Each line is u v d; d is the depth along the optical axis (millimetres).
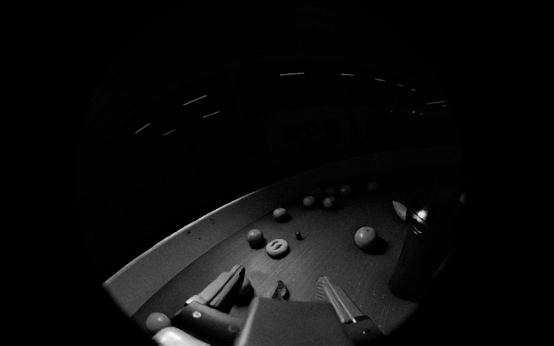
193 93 5517
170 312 162
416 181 399
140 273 213
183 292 236
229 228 524
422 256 73
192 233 418
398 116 767
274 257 344
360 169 734
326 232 382
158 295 207
